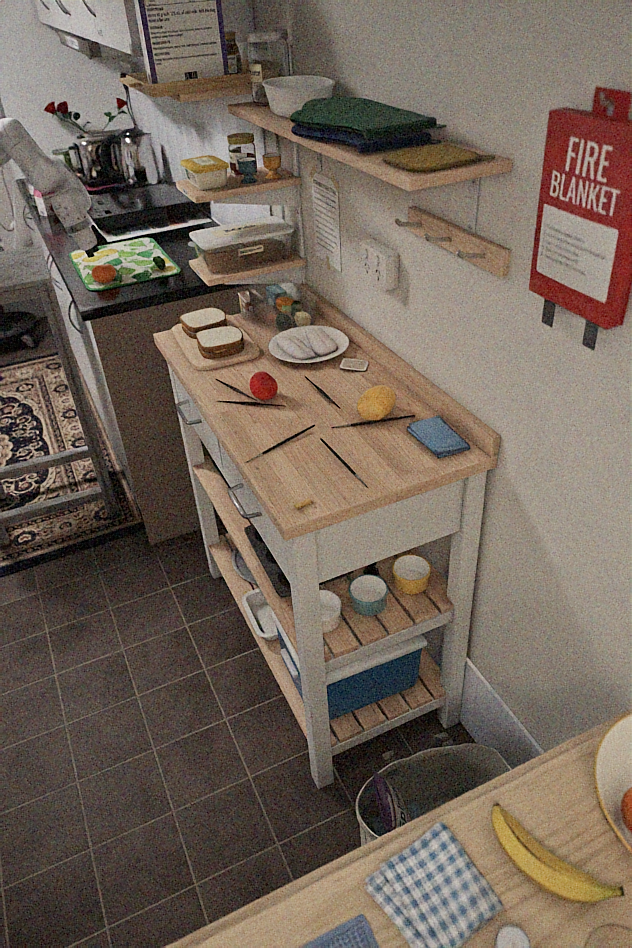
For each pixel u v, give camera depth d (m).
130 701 1.998
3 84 3.044
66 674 2.088
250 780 1.788
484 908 0.820
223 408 1.545
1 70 3.015
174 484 2.425
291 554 1.293
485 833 0.909
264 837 1.670
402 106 1.297
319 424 1.471
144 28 1.527
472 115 1.127
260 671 2.056
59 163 1.960
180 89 1.554
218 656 2.109
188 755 1.853
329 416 1.493
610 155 0.864
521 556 1.383
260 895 1.568
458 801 0.968
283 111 1.425
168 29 1.543
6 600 2.347
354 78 1.421
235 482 1.572
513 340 1.203
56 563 2.478
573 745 1.025
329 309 1.837
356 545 1.349
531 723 1.548
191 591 2.332
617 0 0.832
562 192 0.953
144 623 2.231
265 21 1.718
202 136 2.424
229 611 2.251
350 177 1.560
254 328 1.864
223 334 1.736
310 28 1.524
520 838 0.867
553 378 1.138
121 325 2.047
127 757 1.859
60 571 2.444
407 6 1.196
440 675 1.790
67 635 2.209
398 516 1.356
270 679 2.032
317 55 1.532
